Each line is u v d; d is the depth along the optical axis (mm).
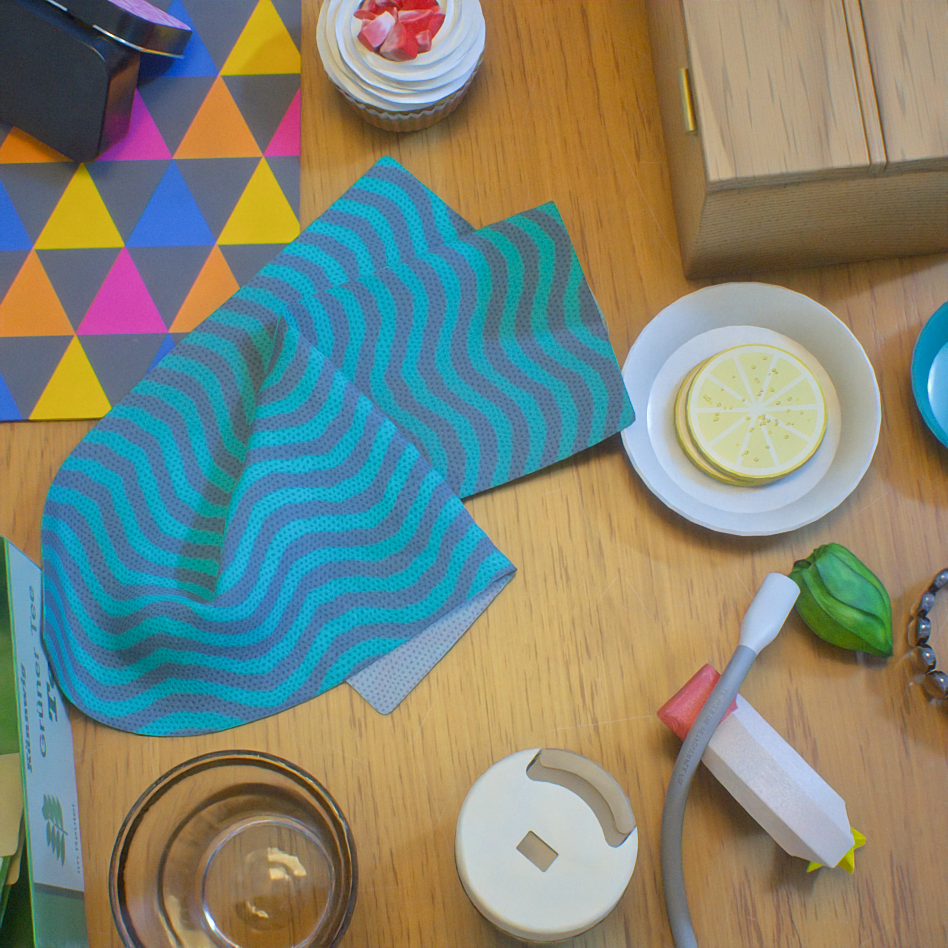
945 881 673
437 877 678
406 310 727
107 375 728
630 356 706
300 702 694
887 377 723
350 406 701
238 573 680
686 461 712
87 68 708
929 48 655
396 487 701
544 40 764
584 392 708
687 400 709
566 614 702
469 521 700
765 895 674
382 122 746
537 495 714
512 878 570
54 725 667
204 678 691
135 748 693
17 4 707
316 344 726
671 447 714
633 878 676
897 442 716
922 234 714
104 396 726
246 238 741
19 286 738
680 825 652
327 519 701
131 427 720
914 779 683
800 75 653
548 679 696
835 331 710
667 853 654
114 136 736
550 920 567
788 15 660
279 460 698
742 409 706
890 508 710
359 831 683
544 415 711
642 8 767
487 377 717
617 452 718
